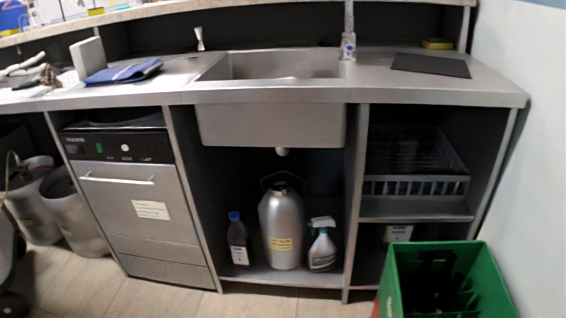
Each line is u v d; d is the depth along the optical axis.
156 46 1.262
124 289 1.216
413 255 0.778
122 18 1.003
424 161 1.103
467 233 0.868
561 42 0.485
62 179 1.415
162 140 0.834
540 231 0.556
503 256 0.700
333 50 0.987
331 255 1.097
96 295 1.180
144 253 1.136
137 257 1.162
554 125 0.525
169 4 0.961
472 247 0.739
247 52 1.031
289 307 1.134
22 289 1.172
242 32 1.188
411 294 0.768
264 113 0.777
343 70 0.770
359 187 0.822
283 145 0.817
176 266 1.144
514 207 0.672
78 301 1.144
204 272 1.132
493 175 0.742
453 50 0.953
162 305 1.151
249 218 1.436
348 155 1.126
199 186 0.986
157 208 0.981
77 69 0.895
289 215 1.024
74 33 1.271
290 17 1.133
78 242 1.308
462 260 0.769
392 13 1.067
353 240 0.929
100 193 0.995
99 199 1.013
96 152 0.898
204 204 1.027
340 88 0.664
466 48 0.961
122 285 1.235
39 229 1.377
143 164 0.892
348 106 1.151
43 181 1.304
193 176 0.940
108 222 1.074
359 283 1.077
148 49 1.273
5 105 0.830
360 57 0.879
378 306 0.848
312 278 1.117
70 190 1.309
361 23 1.105
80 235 1.294
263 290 1.212
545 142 0.557
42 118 1.569
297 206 1.043
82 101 0.776
